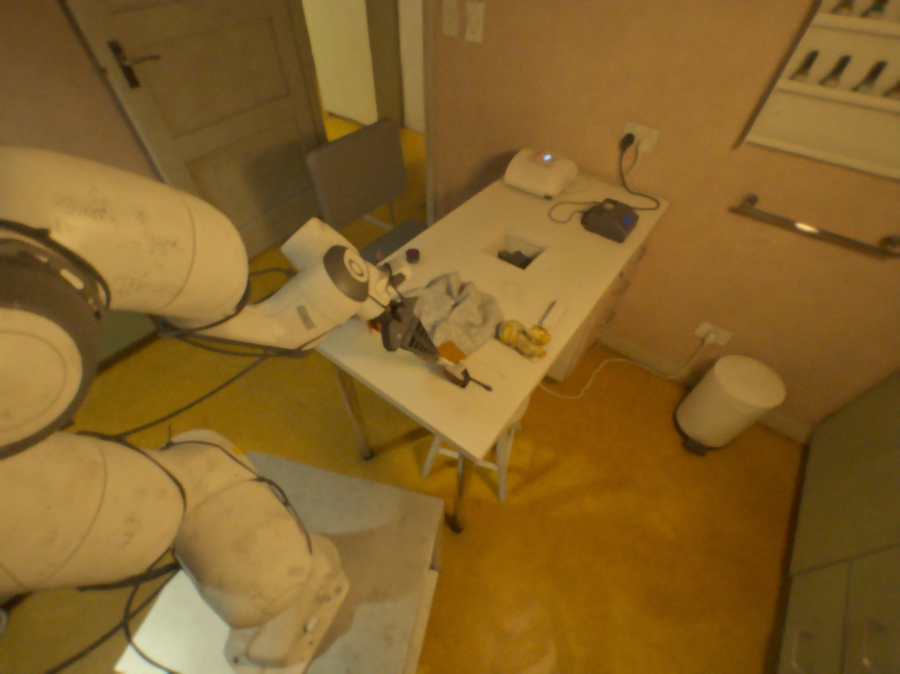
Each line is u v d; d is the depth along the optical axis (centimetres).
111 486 29.6
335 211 145.6
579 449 158.5
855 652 87.7
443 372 88.3
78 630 118.0
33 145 151.1
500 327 92.6
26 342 18.9
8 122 143.4
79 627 118.5
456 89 161.7
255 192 218.4
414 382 86.4
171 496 34.2
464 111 165.5
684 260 147.4
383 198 161.9
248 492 44.6
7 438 19.2
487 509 142.8
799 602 111.3
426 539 76.1
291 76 206.6
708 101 115.6
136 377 177.7
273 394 173.0
